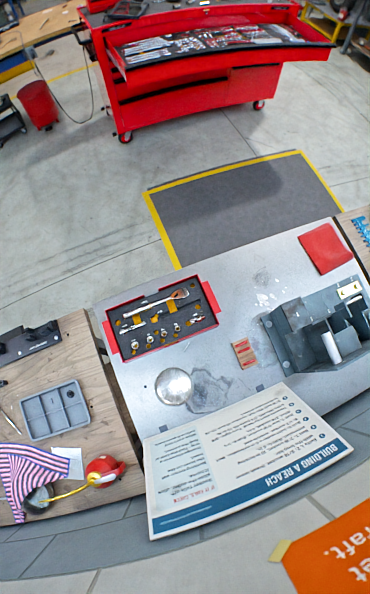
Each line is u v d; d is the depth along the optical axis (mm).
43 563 423
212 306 753
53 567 403
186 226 1841
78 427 739
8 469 710
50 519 686
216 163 1968
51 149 2083
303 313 675
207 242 1810
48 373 774
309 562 242
